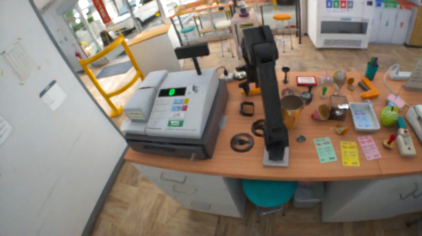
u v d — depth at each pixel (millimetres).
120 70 4238
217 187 789
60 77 1253
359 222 934
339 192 843
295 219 1140
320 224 1046
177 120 700
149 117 760
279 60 2722
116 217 1487
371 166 480
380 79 744
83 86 1491
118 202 1612
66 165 1286
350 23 2359
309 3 2534
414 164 405
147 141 809
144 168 850
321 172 540
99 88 2457
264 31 496
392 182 470
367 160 500
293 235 1059
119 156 1933
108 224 1440
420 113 447
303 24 3040
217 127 781
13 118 867
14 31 812
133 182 1763
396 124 522
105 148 1745
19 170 876
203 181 771
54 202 1111
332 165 543
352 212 768
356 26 2327
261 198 848
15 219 760
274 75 505
